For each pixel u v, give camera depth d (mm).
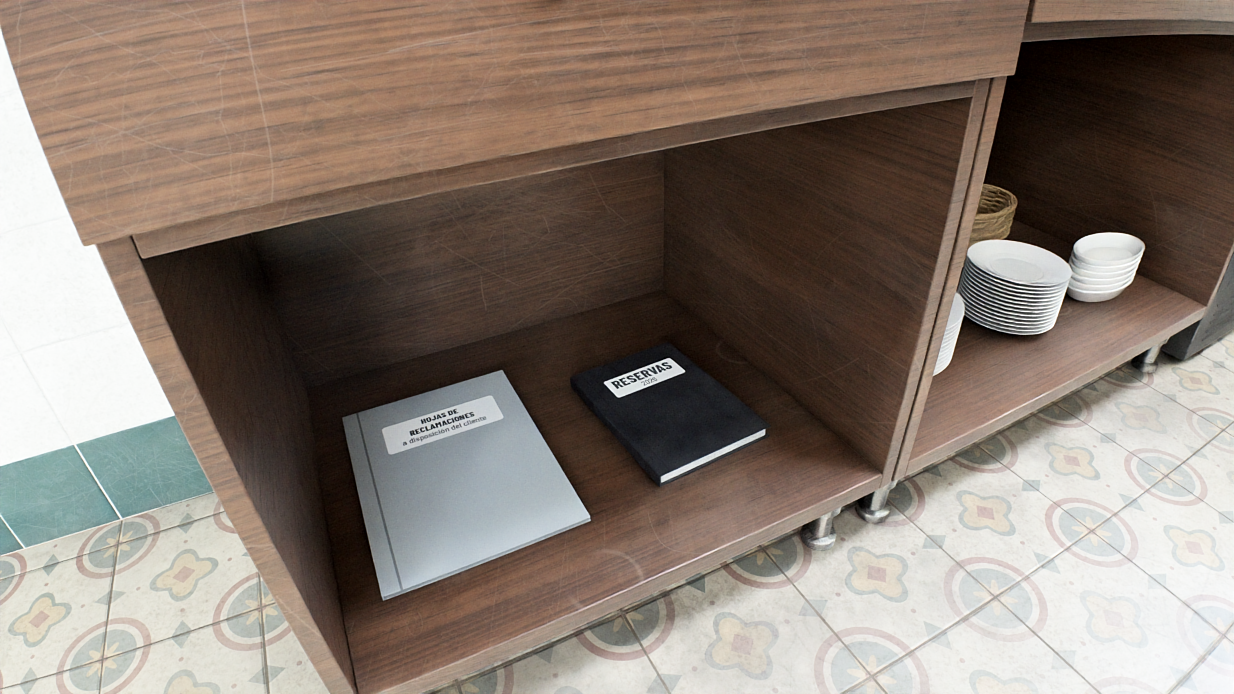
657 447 758
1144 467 899
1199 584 724
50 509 843
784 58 384
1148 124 1007
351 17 277
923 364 662
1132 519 822
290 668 709
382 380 924
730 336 954
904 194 597
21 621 747
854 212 662
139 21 242
